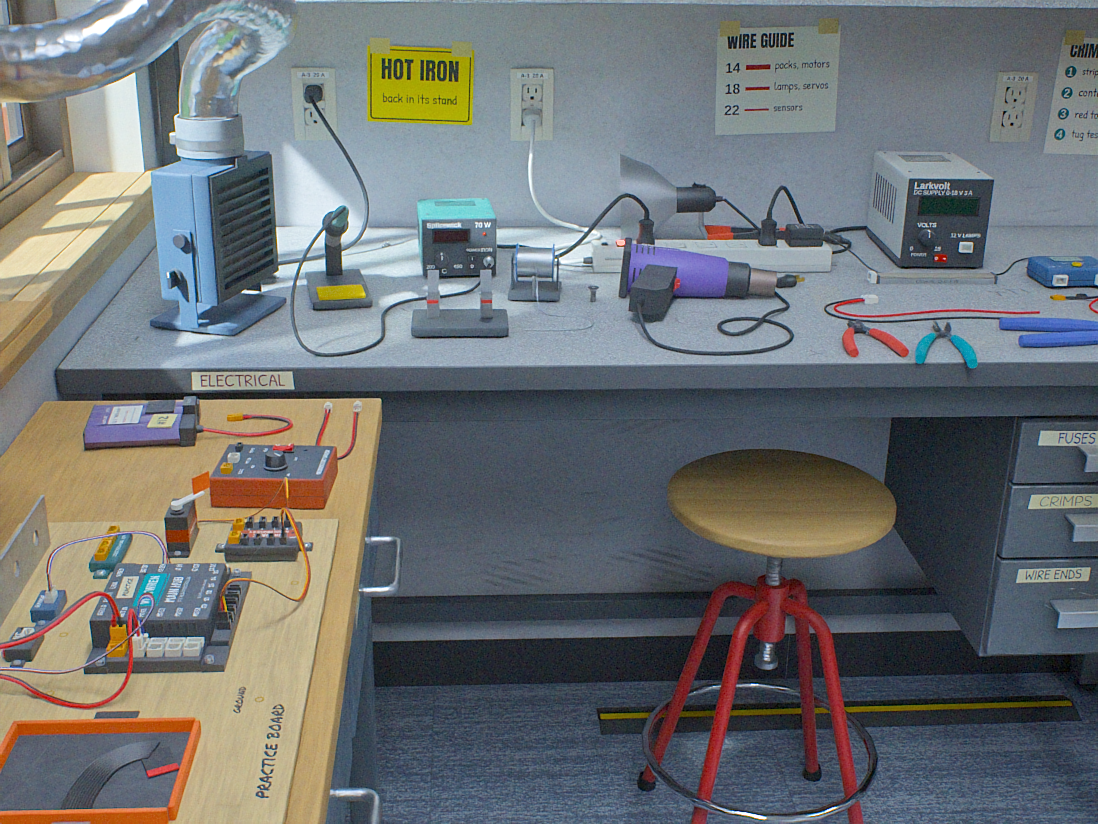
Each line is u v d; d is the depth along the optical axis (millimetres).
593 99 2208
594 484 2466
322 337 1719
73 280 1588
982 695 2593
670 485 1994
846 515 1904
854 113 2240
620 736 2458
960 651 2640
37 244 1667
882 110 2240
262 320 1781
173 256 1687
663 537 2514
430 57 2167
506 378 1634
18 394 1479
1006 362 1664
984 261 2101
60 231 1727
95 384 1608
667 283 1795
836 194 2289
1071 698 2588
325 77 2166
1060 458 1764
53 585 1126
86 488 1340
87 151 2058
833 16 2179
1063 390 1735
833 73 2212
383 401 1690
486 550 2504
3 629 1060
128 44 1264
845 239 2181
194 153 1673
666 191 2116
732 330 1766
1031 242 2215
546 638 2578
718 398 1713
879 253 2137
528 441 2427
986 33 2203
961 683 2633
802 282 1979
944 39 2203
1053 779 2353
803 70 2207
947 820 2248
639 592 2516
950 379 1667
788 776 2354
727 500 1947
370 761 1703
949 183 2003
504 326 1719
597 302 1874
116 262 1904
